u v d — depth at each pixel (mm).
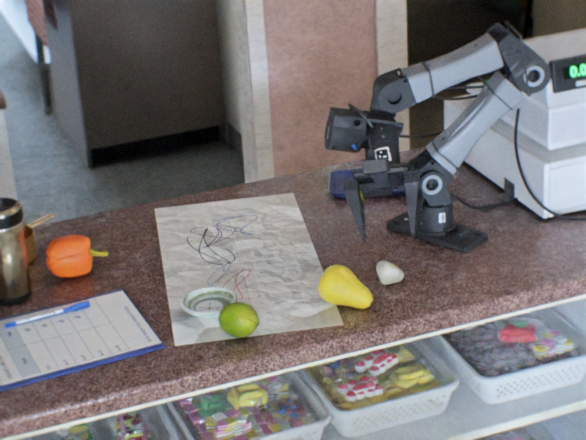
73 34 5414
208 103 5722
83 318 2404
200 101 5706
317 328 2335
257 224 2722
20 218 2433
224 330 2309
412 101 2499
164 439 2527
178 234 2702
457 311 2368
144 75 5579
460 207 2740
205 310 2395
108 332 2354
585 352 2670
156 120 5667
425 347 2683
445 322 2365
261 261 2574
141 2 5466
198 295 2433
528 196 2696
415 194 2456
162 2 5497
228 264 2571
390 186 2509
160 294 2480
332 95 4755
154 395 2211
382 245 2607
